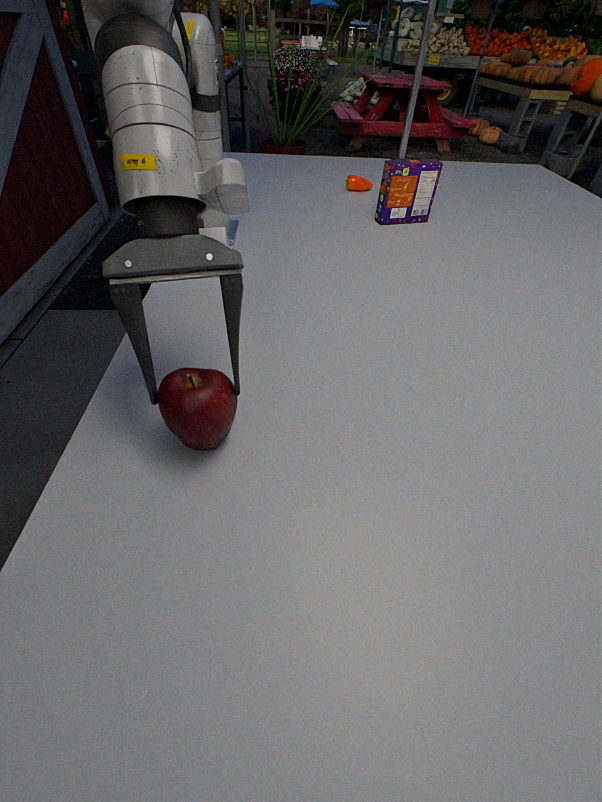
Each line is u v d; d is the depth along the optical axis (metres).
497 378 0.510
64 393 1.512
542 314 0.635
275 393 0.472
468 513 0.364
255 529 0.343
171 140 0.293
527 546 0.342
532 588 0.316
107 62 0.280
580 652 0.284
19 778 0.226
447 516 0.361
